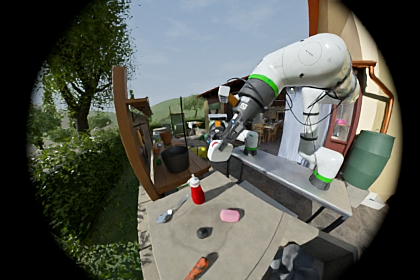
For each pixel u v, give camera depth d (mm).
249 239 194
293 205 806
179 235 214
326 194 234
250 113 194
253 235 205
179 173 617
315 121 319
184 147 773
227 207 346
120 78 224
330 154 256
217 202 378
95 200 551
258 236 197
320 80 74
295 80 119
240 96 226
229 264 122
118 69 203
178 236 210
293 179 426
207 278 85
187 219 286
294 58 88
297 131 1479
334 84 66
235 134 190
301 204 767
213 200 391
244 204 351
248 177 1593
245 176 1633
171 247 166
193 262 128
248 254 144
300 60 80
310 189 310
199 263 118
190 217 297
